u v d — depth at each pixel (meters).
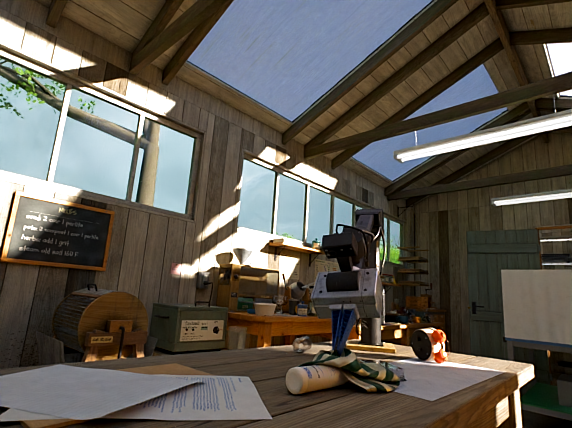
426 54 2.910
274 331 2.319
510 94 2.419
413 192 4.672
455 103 3.710
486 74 3.436
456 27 2.778
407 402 0.544
